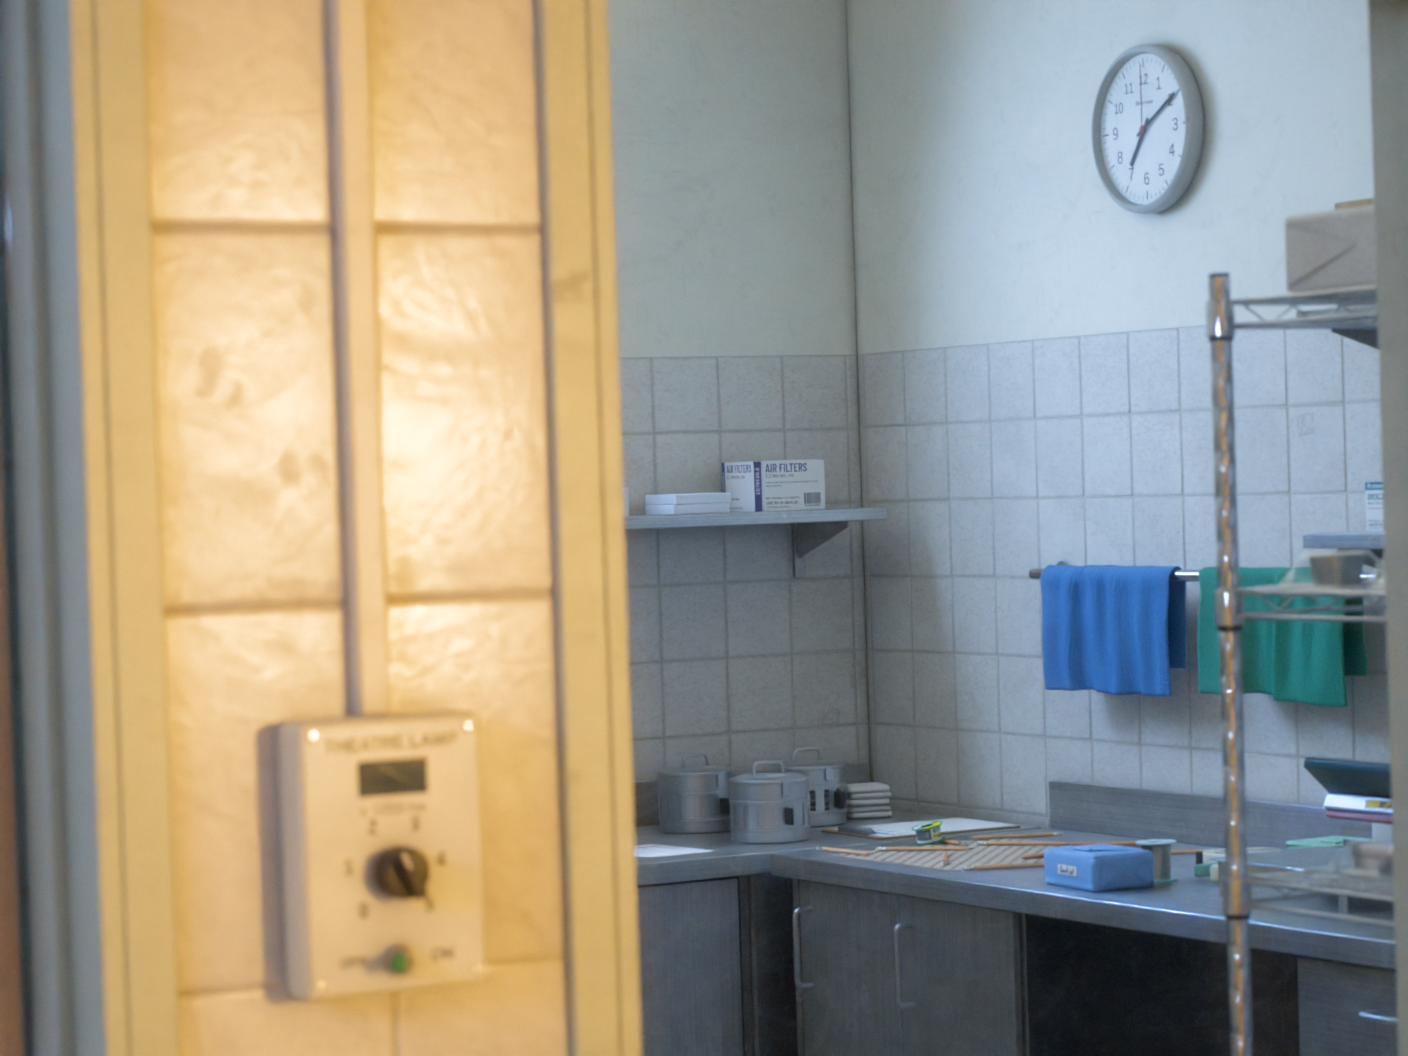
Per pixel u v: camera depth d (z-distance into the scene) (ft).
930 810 24.275
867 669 24.916
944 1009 20.525
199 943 9.386
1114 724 22.449
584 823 9.897
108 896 9.222
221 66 9.421
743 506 23.902
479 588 9.786
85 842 9.287
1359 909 18.293
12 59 9.557
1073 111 22.596
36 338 9.374
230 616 9.431
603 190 9.929
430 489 9.714
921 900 20.691
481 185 9.791
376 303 9.638
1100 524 22.502
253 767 9.461
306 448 9.537
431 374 9.716
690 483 24.216
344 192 9.529
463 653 9.764
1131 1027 20.267
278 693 9.497
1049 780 23.072
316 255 9.552
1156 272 21.922
